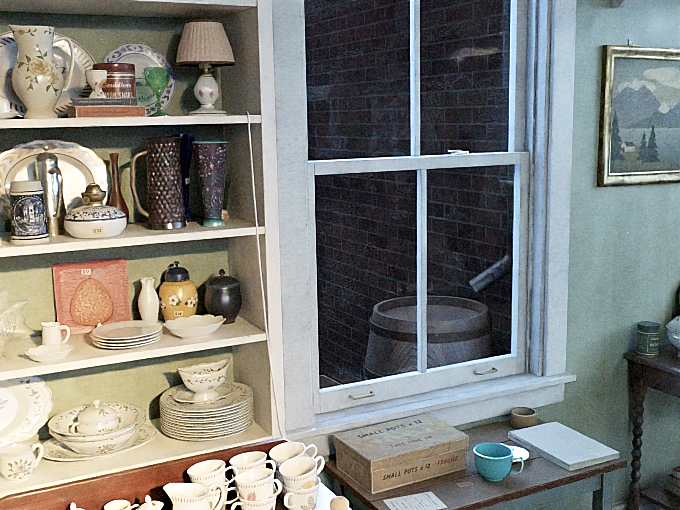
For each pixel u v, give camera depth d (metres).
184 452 2.085
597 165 2.967
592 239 3.007
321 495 1.871
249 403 2.201
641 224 3.113
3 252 1.806
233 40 2.156
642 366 3.110
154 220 2.043
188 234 1.995
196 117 1.962
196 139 2.265
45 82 1.887
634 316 3.167
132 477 1.746
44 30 1.884
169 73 2.184
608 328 3.111
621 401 3.201
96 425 2.052
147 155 2.035
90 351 1.992
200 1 1.928
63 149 2.091
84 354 1.967
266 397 2.191
